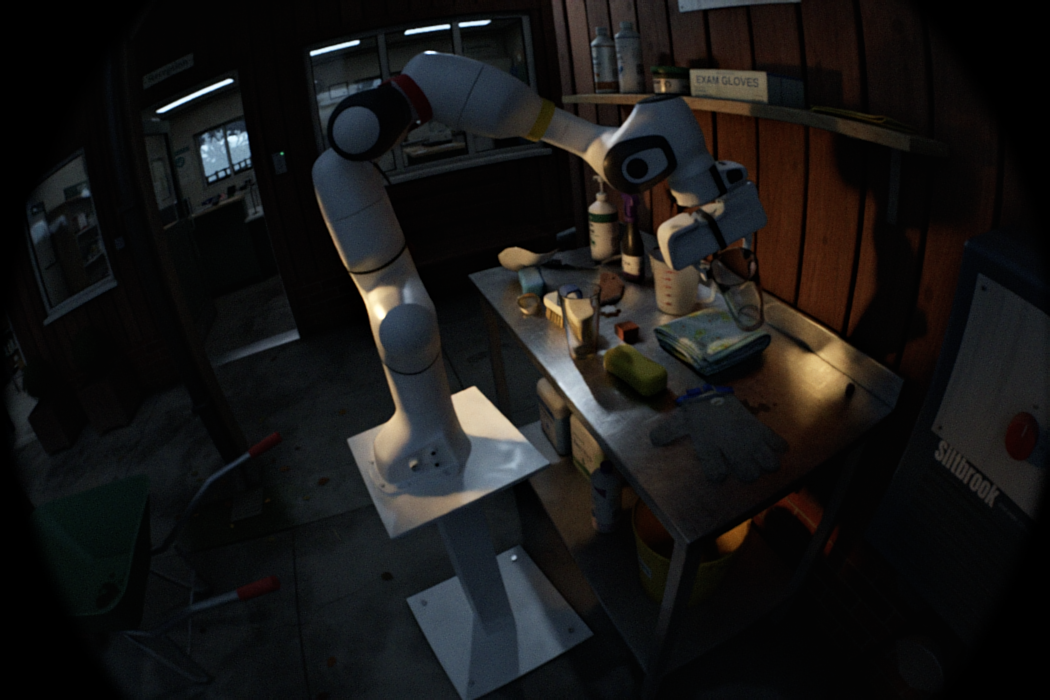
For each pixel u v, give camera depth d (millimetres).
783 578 1143
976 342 348
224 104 5477
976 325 344
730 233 748
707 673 1136
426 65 567
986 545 342
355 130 552
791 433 761
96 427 2424
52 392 2407
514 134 672
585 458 1539
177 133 5320
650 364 912
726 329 1000
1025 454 273
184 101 4622
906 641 474
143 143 1243
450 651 1298
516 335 1167
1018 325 284
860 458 825
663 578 1060
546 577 1533
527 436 1825
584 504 1511
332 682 1194
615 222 1433
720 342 959
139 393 2811
